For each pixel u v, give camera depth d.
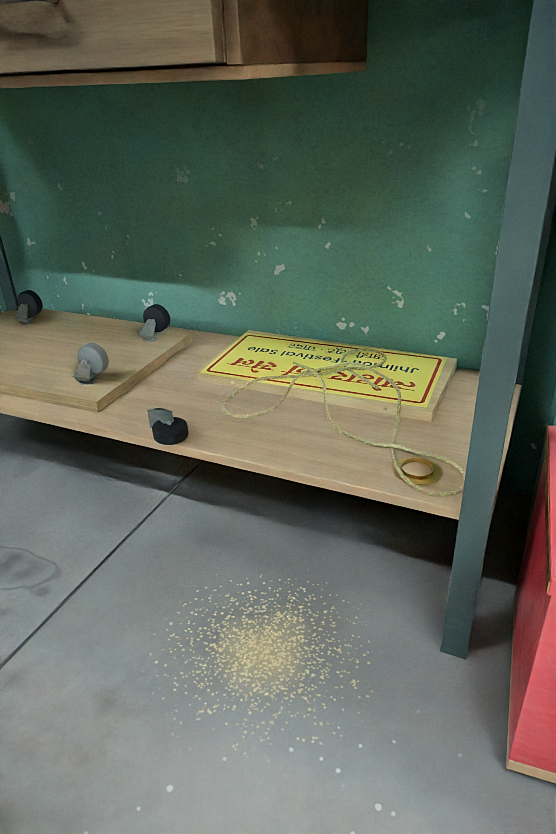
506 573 0.950
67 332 1.202
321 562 0.987
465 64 0.845
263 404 0.956
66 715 0.767
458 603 0.774
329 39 0.735
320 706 0.765
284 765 0.701
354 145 0.957
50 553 1.029
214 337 1.204
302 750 0.716
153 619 0.897
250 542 1.035
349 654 0.830
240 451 0.840
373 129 0.934
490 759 0.699
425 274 1.006
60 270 1.335
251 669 0.815
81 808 0.669
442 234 0.965
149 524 1.086
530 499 1.108
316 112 0.957
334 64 0.763
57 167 1.210
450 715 0.748
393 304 1.054
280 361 1.053
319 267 1.078
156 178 1.129
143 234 1.200
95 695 0.790
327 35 0.728
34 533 1.076
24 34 0.622
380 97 0.909
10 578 0.981
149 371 1.065
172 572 0.979
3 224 1.340
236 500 1.137
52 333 1.201
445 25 0.833
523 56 0.814
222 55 0.564
